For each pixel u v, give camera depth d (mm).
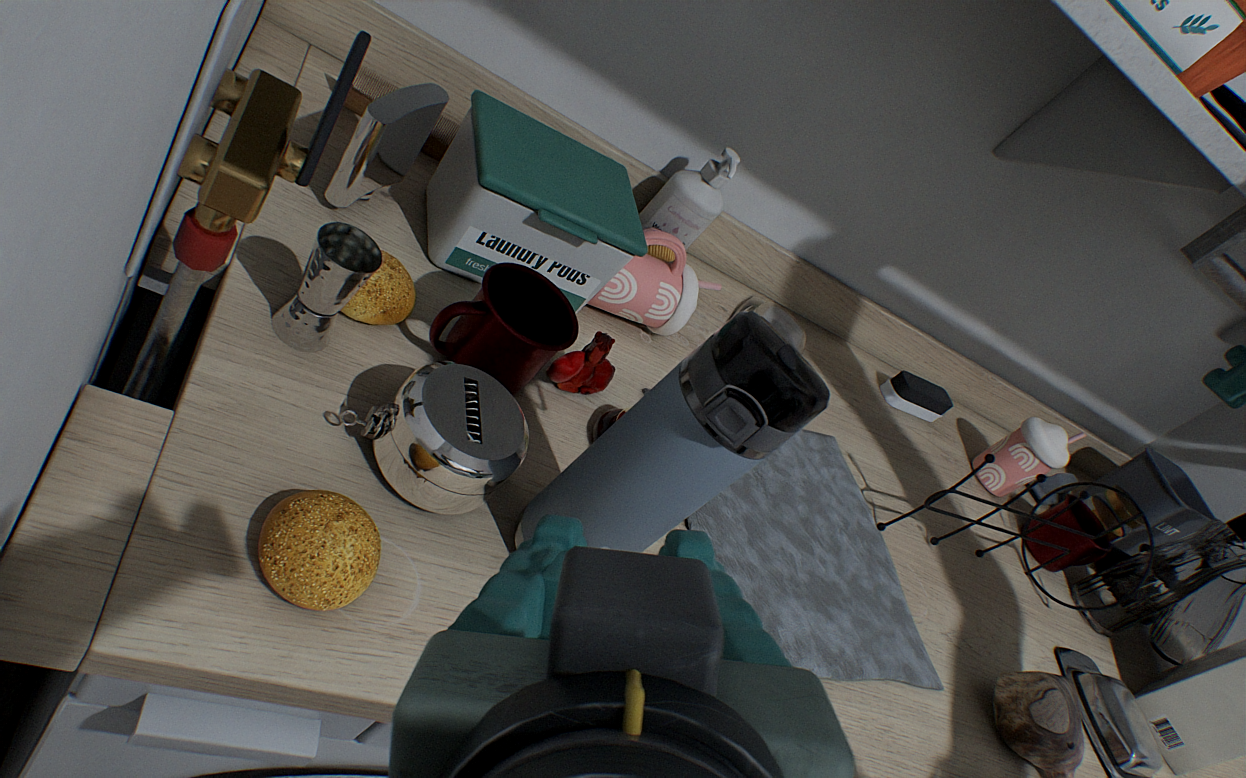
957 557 1027
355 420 569
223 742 569
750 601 731
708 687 151
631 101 928
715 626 151
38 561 420
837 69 918
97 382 751
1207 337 1299
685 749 138
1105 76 911
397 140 688
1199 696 1017
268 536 480
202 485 496
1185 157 802
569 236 736
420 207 787
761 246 1073
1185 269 1186
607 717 140
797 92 935
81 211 187
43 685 891
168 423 507
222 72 451
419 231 765
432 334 647
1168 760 1038
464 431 556
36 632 402
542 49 876
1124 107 878
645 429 514
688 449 496
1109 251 1150
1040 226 1107
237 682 452
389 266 659
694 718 141
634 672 149
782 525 832
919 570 952
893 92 944
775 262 1095
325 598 479
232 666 447
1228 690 997
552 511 574
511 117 754
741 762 141
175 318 498
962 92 951
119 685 547
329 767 730
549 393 740
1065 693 845
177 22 213
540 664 171
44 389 280
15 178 112
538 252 746
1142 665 1173
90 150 164
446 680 161
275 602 481
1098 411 1421
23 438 280
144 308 1095
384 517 560
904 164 1018
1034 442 1146
